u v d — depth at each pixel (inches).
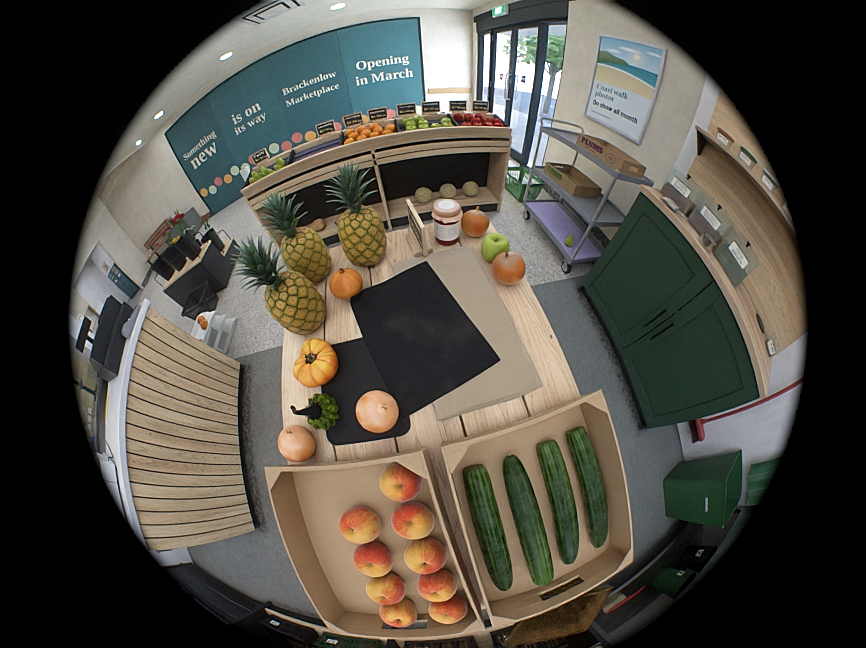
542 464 11.95
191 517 10.67
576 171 49.40
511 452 13.43
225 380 36.95
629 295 36.19
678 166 19.97
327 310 19.70
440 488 12.63
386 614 5.41
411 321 18.61
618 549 6.90
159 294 71.00
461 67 76.87
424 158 58.20
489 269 21.19
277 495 9.71
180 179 62.96
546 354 16.91
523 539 9.06
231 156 78.64
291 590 17.47
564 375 15.97
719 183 11.35
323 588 6.76
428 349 17.37
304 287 15.05
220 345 50.40
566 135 39.74
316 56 47.33
